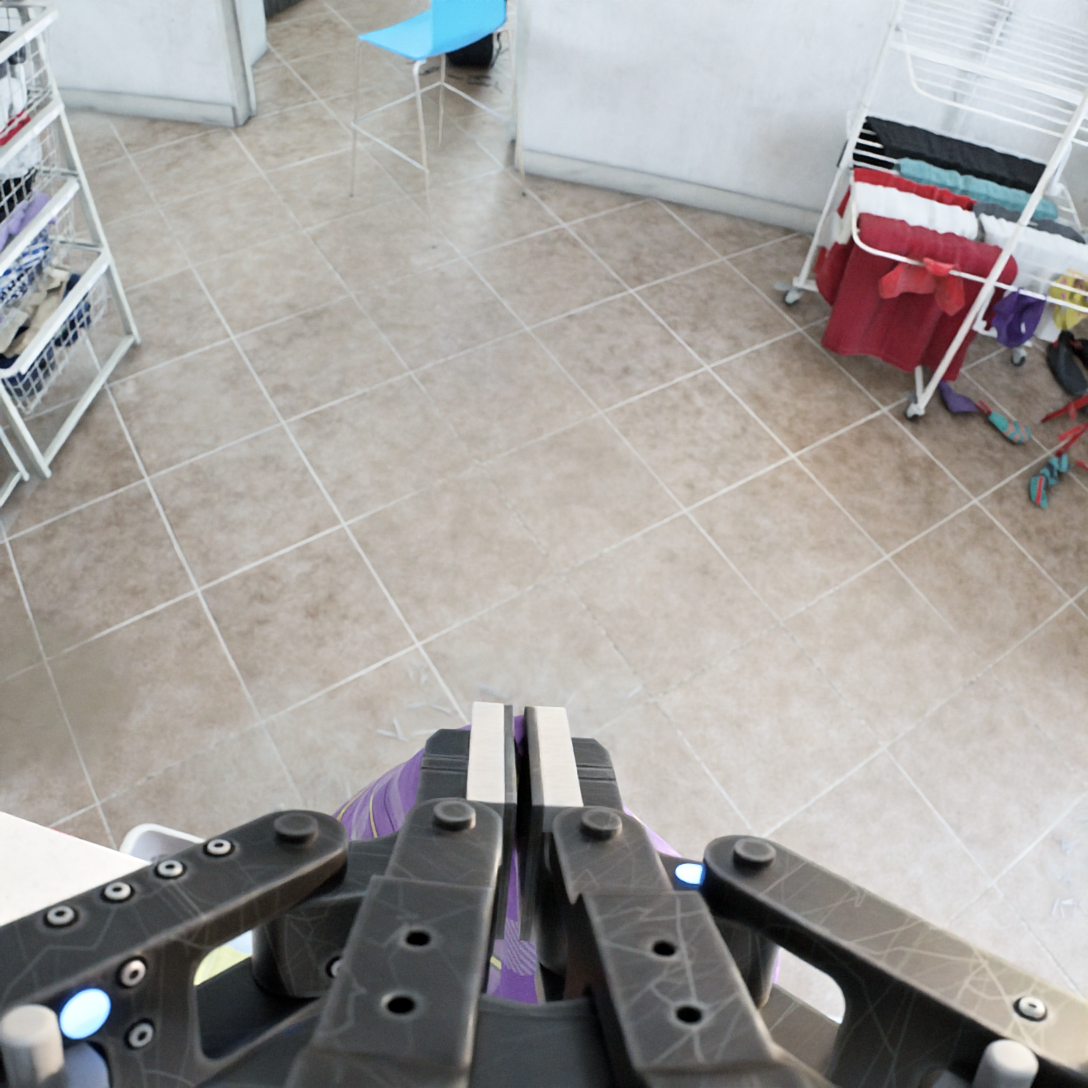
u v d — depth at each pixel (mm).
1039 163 2066
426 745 138
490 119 2713
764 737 1620
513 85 2226
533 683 1645
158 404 1946
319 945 98
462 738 142
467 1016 68
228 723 1548
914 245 1794
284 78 2789
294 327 2113
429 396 2019
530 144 2483
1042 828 1551
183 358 2031
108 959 75
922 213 1854
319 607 1695
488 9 1976
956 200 1915
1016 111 2061
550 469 1929
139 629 1634
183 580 1701
